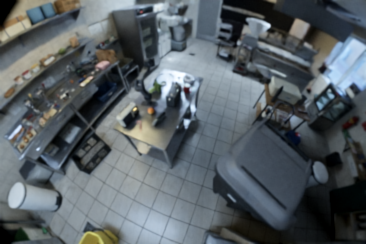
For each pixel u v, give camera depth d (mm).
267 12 3523
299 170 945
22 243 510
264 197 757
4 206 732
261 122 1252
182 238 1384
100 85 2361
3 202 773
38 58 1082
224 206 1681
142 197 1641
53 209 1194
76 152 1665
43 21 818
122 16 1953
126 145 2079
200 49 4605
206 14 4352
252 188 802
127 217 1446
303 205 1687
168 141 1235
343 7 1283
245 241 859
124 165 1875
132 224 1403
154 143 1207
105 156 1896
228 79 3516
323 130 2671
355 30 1794
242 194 851
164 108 1474
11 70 776
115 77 2898
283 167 938
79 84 1632
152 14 2284
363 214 1090
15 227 658
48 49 1173
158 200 1649
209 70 3692
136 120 1339
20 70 892
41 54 1102
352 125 1916
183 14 4579
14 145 881
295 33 3682
